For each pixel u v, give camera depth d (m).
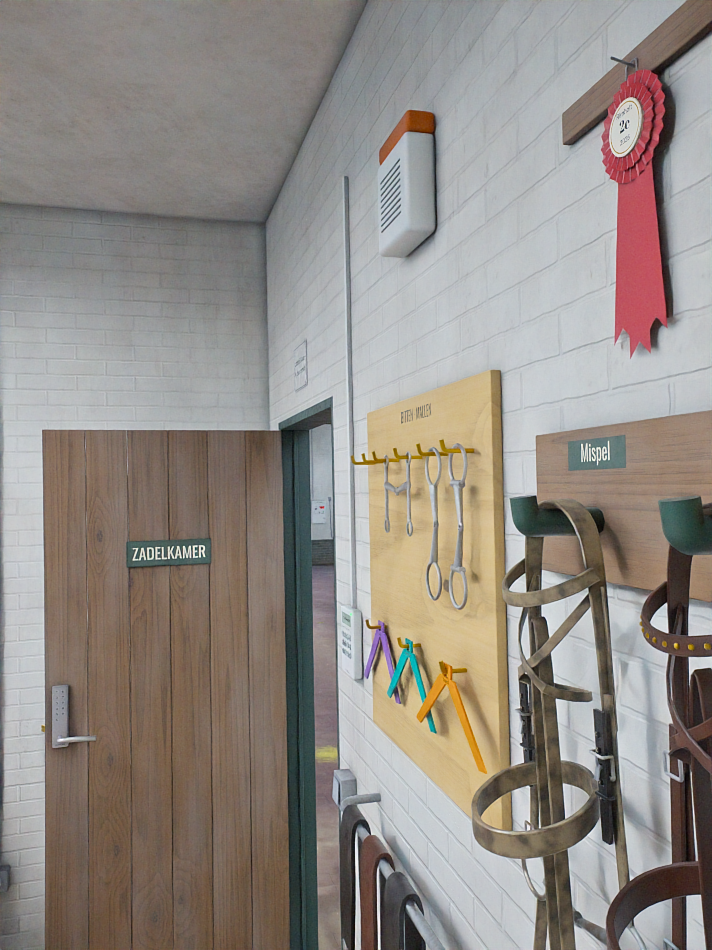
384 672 1.758
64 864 2.822
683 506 0.629
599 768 0.821
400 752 1.719
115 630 2.886
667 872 0.705
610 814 0.817
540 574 0.982
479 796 0.933
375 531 1.808
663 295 0.820
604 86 0.919
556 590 0.844
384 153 1.576
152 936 2.905
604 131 0.912
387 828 1.820
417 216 1.448
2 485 3.097
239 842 3.003
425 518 1.490
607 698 0.828
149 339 3.252
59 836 2.818
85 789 2.846
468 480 1.292
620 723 0.928
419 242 1.521
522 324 1.145
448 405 1.371
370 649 1.932
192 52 2.073
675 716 0.652
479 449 1.249
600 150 0.951
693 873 0.699
